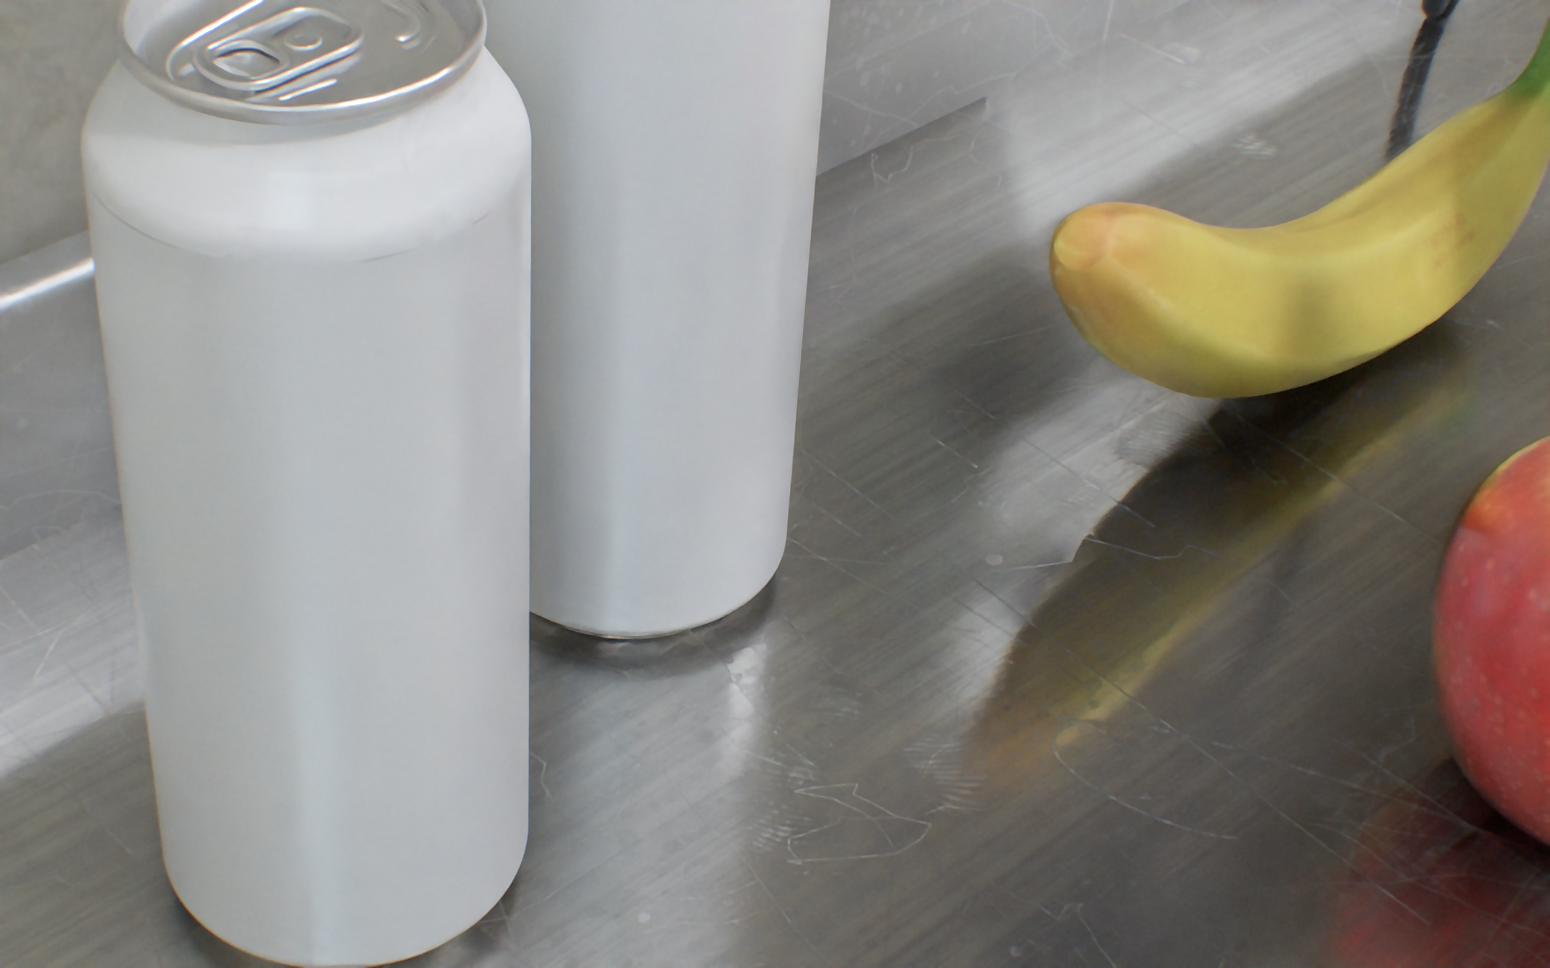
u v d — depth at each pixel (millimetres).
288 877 440
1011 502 576
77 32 520
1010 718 522
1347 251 589
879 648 536
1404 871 495
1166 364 547
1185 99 720
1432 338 635
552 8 444
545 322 484
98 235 381
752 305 487
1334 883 491
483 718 436
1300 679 536
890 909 480
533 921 473
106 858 480
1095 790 507
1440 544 573
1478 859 498
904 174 681
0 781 494
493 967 464
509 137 383
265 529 394
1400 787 513
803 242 495
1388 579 562
